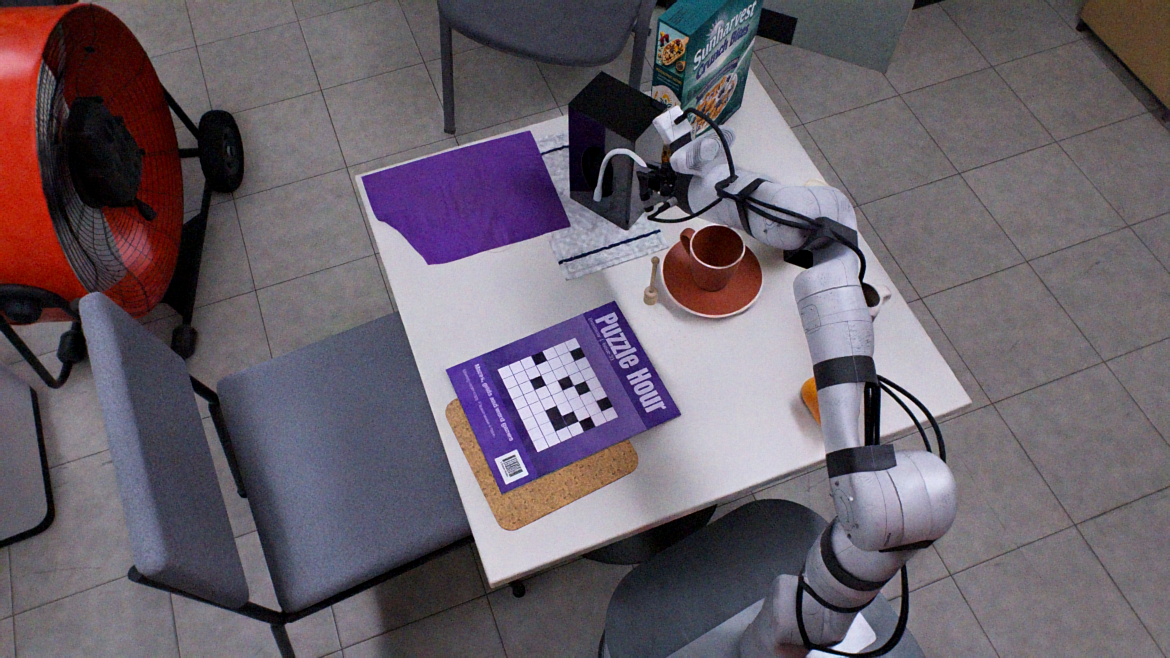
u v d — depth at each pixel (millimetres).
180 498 1253
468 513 1224
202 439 1439
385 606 1890
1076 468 2033
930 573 1917
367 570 1452
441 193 1497
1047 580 1909
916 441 2068
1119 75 2636
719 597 1600
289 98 2615
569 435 1269
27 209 1644
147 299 2026
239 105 2603
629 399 1296
